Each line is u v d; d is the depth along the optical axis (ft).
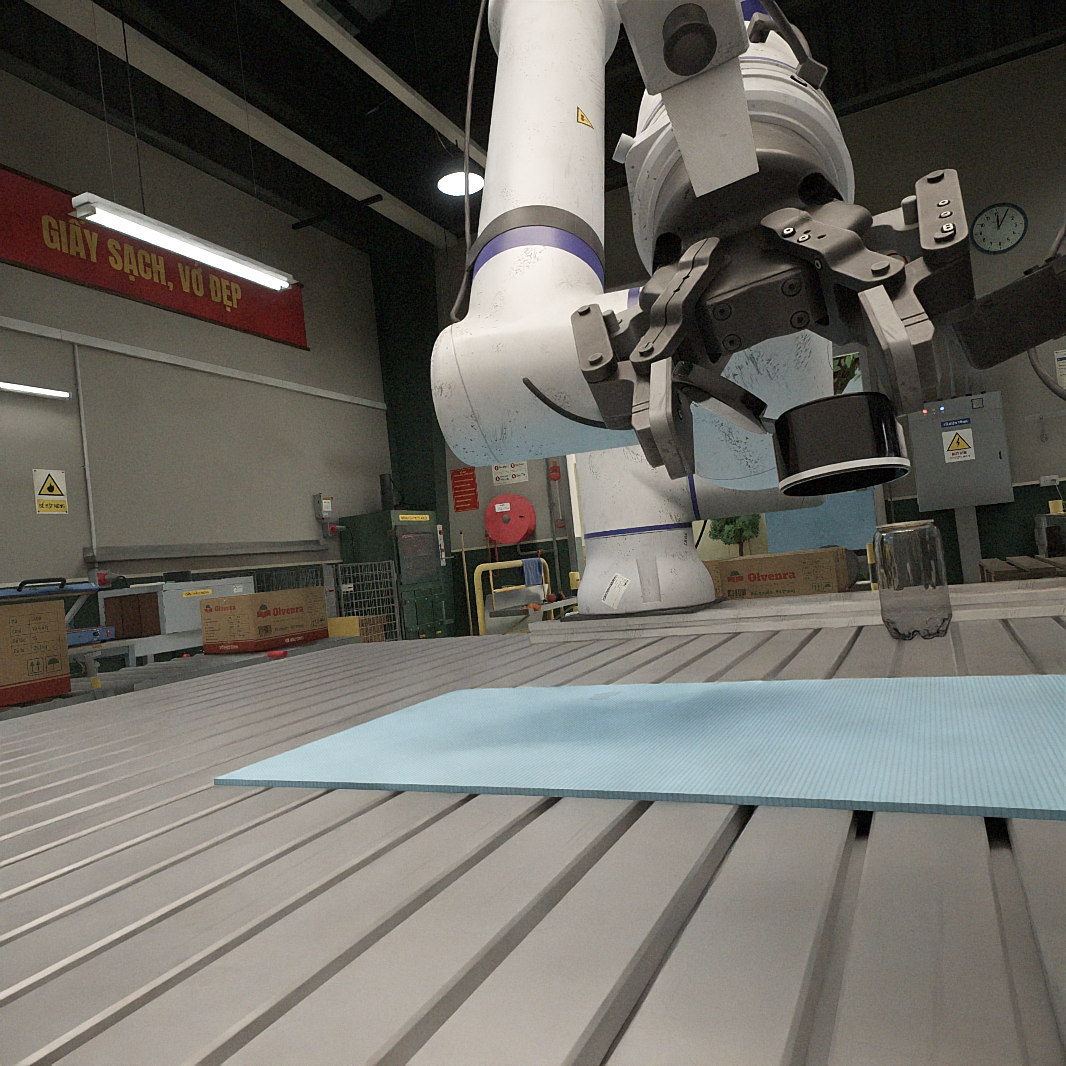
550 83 2.106
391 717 2.163
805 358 1.522
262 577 21.755
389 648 4.366
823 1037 0.699
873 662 2.306
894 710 1.637
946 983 0.693
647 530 3.558
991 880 0.878
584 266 1.810
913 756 1.307
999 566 12.397
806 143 1.034
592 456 3.653
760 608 3.313
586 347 0.916
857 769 1.267
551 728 1.803
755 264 0.901
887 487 21.898
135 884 1.146
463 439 1.706
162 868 1.224
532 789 1.350
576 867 1.048
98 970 0.893
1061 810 1.021
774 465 1.641
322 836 1.261
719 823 1.127
